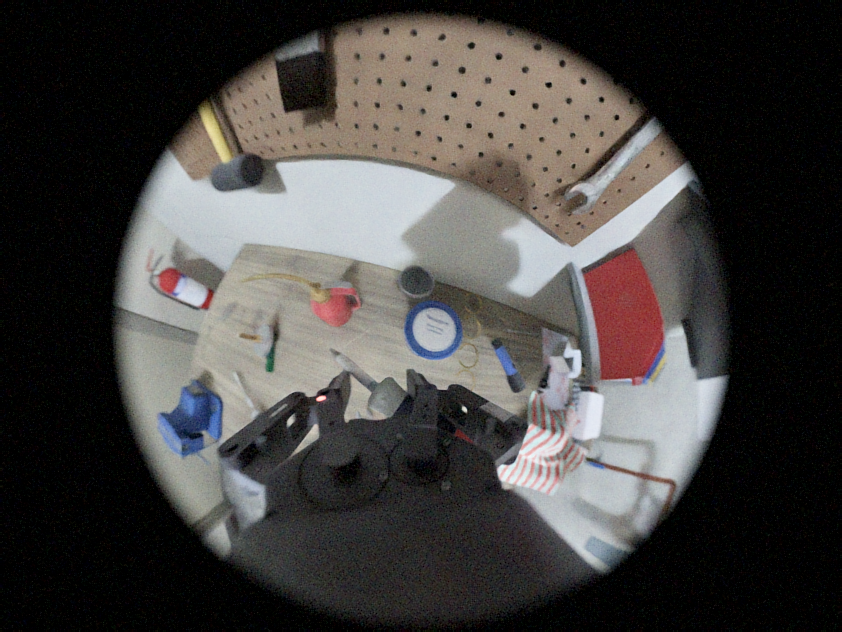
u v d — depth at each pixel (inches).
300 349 11.59
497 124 2.88
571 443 11.96
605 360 6.19
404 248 12.83
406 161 5.23
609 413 18.39
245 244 12.15
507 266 12.07
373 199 8.35
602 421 19.28
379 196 8.11
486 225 8.90
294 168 5.46
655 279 4.98
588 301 7.89
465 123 3.18
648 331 3.59
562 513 14.38
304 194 7.57
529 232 8.25
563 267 9.78
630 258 4.66
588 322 7.14
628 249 5.10
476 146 4.02
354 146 4.40
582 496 13.37
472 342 15.57
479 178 5.45
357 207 9.03
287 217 9.53
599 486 11.48
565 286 11.72
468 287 16.78
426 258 13.64
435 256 13.15
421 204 8.43
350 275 14.54
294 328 11.89
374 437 2.04
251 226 9.86
